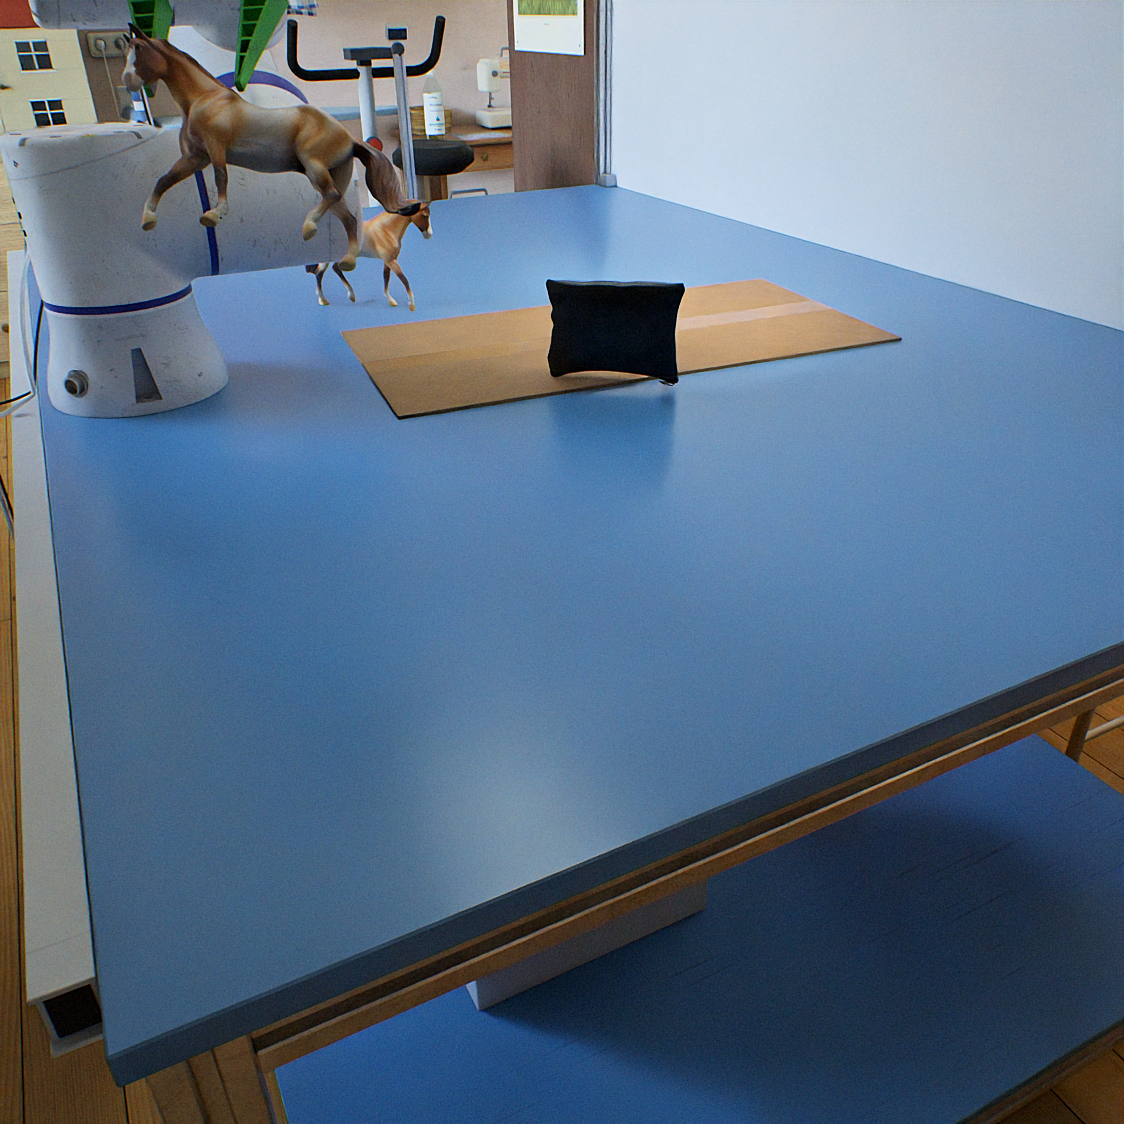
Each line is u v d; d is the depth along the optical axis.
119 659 0.676
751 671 0.652
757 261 1.659
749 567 0.770
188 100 0.739
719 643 0.680
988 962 1.156
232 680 0.652
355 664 0.666
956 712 0.613
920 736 0.606
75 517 0.865
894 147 1.555
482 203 2.177
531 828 0.531
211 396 1.128
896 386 1.120
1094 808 1.371
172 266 1.061
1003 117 1.368
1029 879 1.263
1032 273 1.387
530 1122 1.000
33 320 1.416
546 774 0.568
